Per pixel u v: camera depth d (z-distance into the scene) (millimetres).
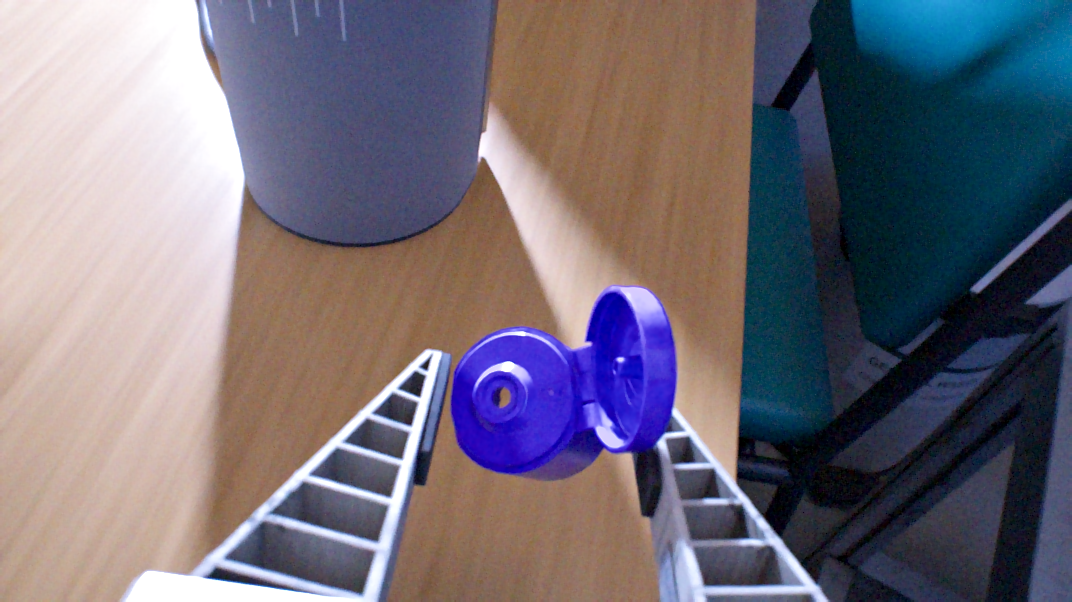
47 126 348
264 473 259
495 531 257
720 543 112
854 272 561
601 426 139
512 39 433
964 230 451
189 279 305
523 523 260
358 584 102
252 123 286
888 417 994
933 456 721
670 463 129
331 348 293
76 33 391
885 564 911
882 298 514
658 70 432
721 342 318
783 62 1013
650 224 355
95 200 324
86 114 355
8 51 377
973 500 1138
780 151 823
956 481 727
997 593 474
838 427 578
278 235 324
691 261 344
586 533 260
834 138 650
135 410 268
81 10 404
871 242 547
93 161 338
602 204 360
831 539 913
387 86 266
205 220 325
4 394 265
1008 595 459
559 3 462
